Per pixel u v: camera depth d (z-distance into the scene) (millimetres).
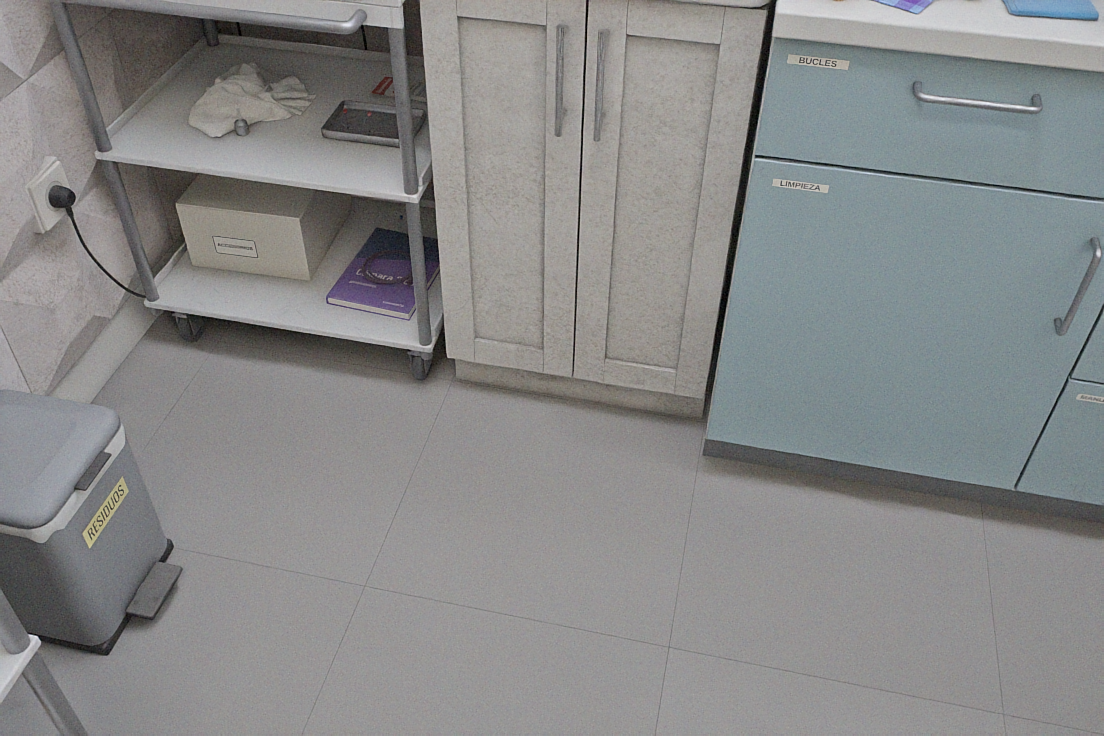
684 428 1949
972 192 1360
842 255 1470
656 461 1887
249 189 2007
